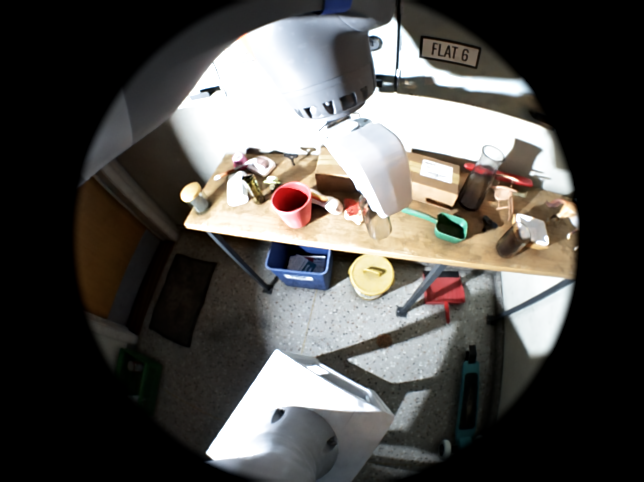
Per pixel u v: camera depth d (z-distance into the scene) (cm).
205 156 94.4
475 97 30.1
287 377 57.5
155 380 112.9
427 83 31.0
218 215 73.9
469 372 98.6
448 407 96.4
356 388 97.6
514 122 50.5
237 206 74.8
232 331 131.9
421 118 60.8
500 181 64.2
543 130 47.7
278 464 22.1
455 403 96.8
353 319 129.2
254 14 7.6
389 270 120.7
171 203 140.9
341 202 70.7
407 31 24.5
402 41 26.1
